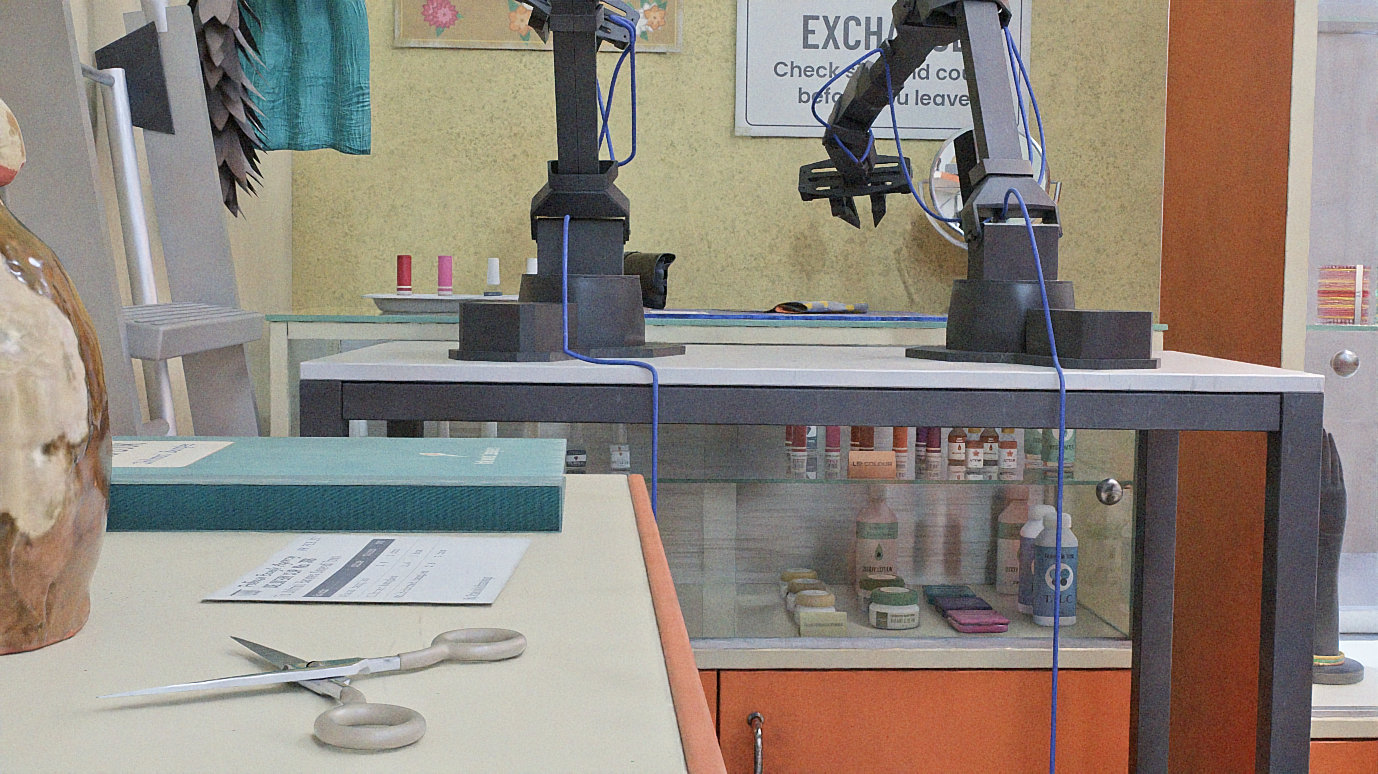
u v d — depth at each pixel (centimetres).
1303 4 206.3
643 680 49.9
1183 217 244.1
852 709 209.7
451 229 247.0
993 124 176.5
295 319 201.7
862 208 250.4
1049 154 251.6
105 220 111.0
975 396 151.9
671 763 41.5
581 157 167.2
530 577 66.5
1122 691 211.7
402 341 198.0
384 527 77.2
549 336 159.9
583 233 172.9
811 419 152.0
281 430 202.9
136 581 64.6
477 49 245.4
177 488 76.5
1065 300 170.4
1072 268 253.0
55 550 52.3
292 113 191.3
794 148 249.2
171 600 61.0
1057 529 149.9
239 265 208.7
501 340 157.4
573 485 95.1
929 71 249.0
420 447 91.6
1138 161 252.4
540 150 247.0
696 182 248.7
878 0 247.8
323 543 73.1
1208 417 152.0
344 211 245.9
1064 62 250.7
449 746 42.8
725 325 204.9
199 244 147.5
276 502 76.8
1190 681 239.8
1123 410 151.9
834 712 209.6
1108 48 250.9
